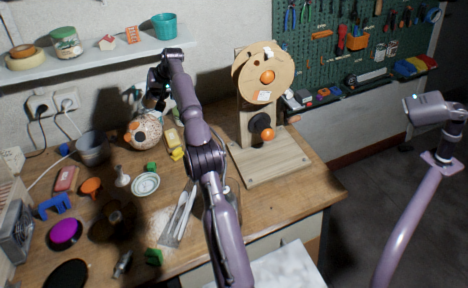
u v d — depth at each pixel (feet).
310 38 4.991
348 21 5.169
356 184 6.564
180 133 4.093
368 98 6.377
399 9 5.542
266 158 3.542
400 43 5.945
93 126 4.198
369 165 7.015
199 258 2.627
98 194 3.268
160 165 3.597
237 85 3.194
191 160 1.756
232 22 4.387
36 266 2.626
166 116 4.444
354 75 5.618
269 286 2.635
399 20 5.663
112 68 3.971
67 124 4.041
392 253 1.557
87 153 3.501
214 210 1.657
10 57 3.082
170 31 3.511
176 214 3.008
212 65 4.549
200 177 1.768
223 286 1.507
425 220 5.760
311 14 4.798
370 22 5.385
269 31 4.703
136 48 3.384
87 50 3.397
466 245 5.313
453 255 5.176
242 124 3.527
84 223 2.968
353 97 6.168
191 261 2.604
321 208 3.080
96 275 2.537
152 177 3.392
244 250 1.609
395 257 1.547
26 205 3.037
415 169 6.849
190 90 2.135
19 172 3.596
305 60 5.145
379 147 7.243
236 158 3.564
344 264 5.132
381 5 5.072
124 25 3.808
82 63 3.108
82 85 3.908
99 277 2.522
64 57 3.162
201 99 4.722
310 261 2.802
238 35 4.515
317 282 2.645
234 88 4.887
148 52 3.320
